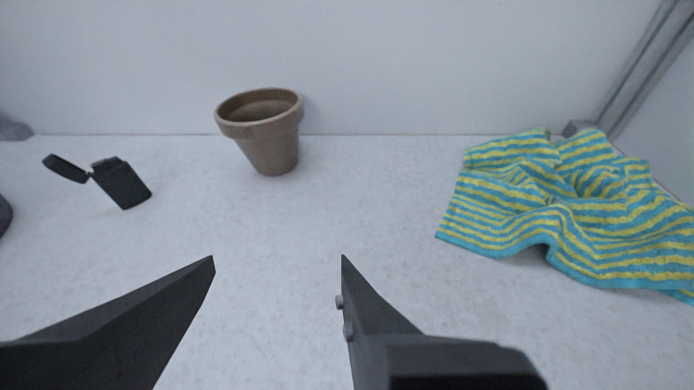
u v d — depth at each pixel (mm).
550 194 300
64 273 275
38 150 481
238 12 347
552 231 226
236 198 348
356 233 292
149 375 87
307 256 273
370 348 60
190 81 420
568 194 290
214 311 235
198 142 468
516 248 237
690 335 199
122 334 77
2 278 275
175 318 97
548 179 292
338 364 199
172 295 95
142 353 84
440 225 288
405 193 336
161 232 311
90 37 389
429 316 221
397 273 252
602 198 259
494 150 336
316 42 362
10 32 396
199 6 347
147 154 447
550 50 340
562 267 238
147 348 85
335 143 437
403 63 369
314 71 389
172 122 478
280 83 407
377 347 54
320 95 414
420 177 358
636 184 312
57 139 510
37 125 515
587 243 247
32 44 405
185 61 399
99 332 70
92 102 466
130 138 495
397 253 269
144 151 455
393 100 407
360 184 355
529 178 287
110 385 74
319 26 348
